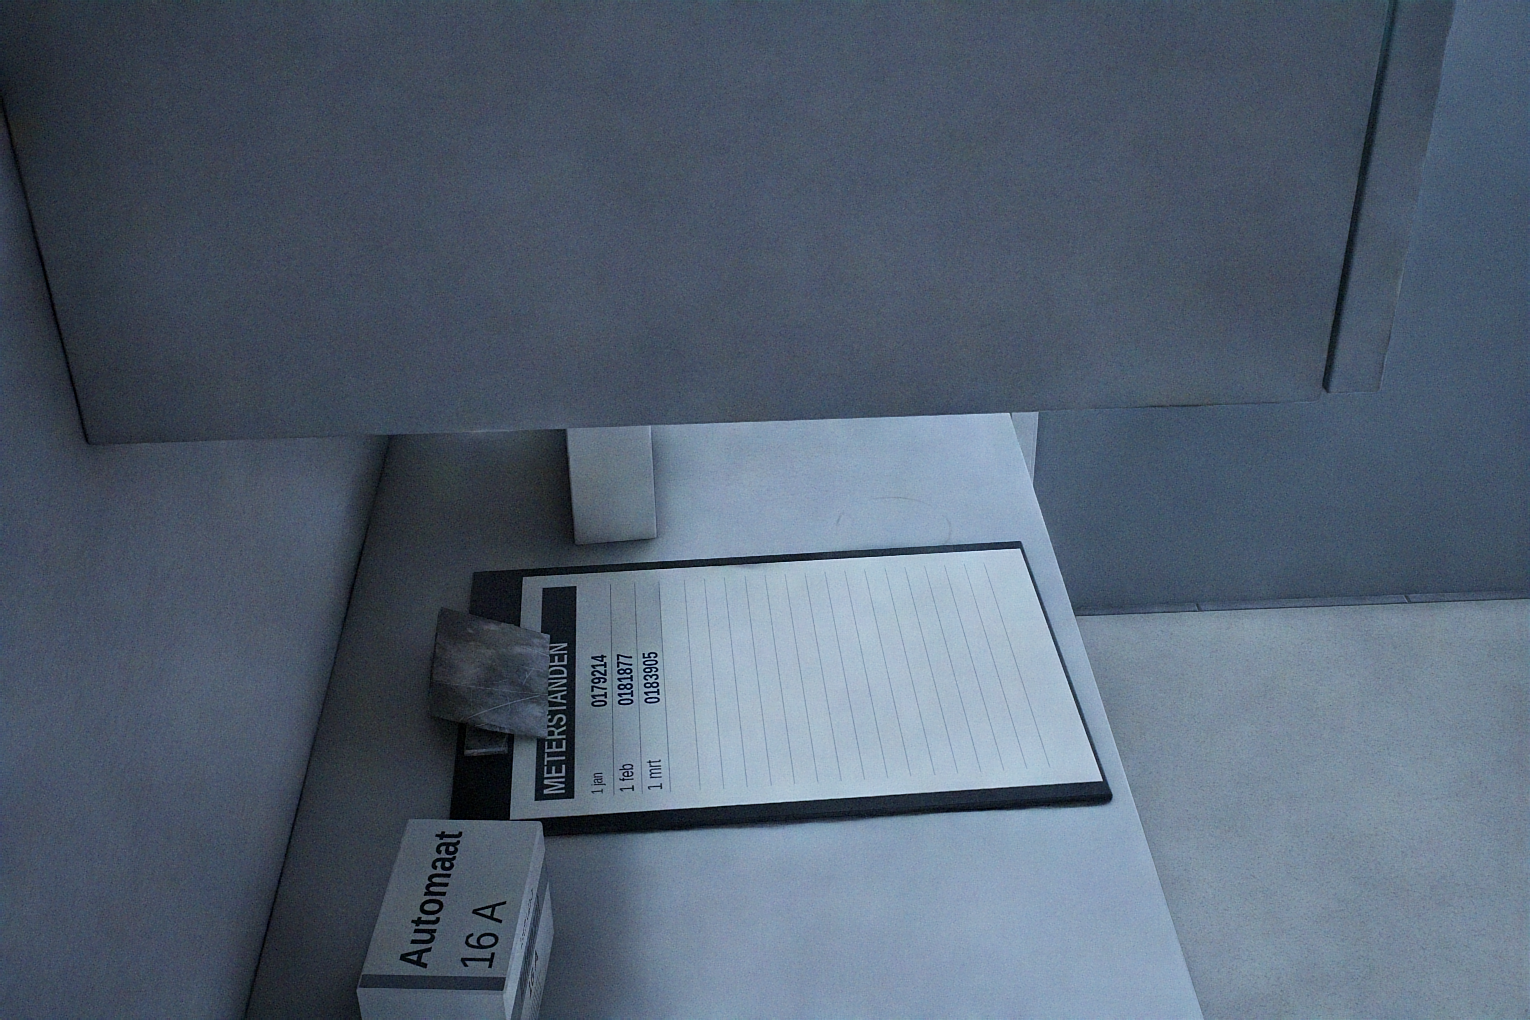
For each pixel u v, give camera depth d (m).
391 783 0.926
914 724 0.953
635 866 0.873
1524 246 2.287
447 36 0.551
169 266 0.587
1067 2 0.554
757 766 0.926
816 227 0.590
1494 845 2.159
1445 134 2.200
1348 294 0.615
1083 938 0.830
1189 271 0.606
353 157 0.570
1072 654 1.009
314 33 0.548
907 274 0.601
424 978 0.722
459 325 0.603
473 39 0.552
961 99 0.569
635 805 0.903
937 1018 0.792
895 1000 0.800
